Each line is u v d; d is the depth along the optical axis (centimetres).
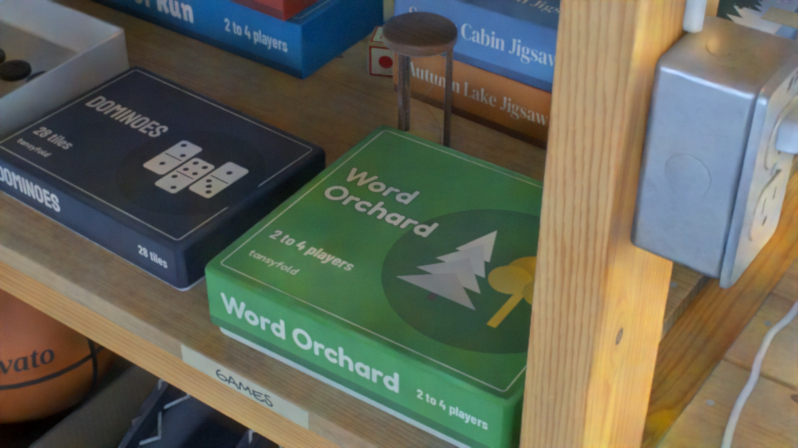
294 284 80.2
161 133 96.7
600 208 57.1
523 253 82.9
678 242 57.8
